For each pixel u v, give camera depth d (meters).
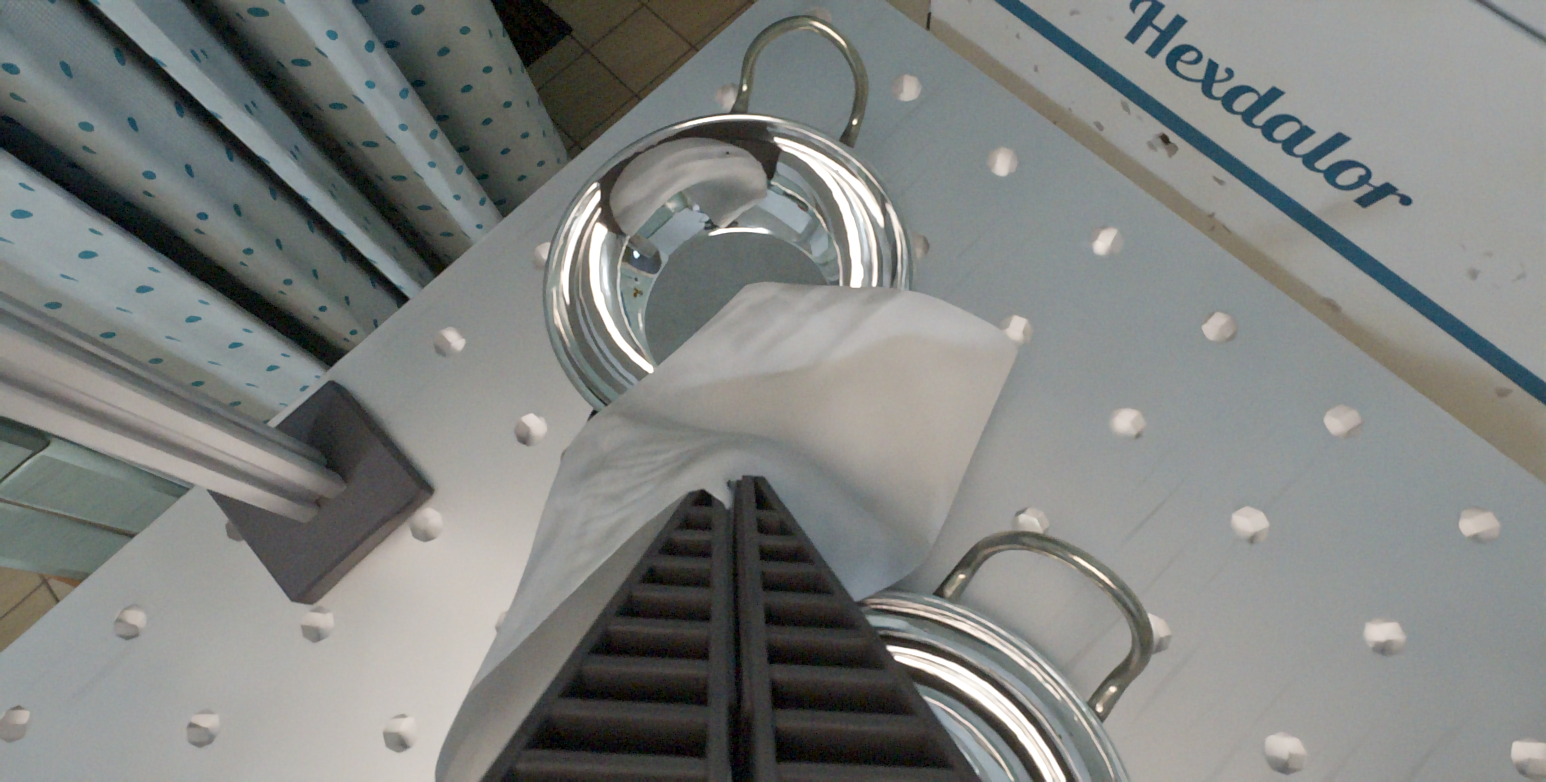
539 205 0.387
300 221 0.512
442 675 0.330
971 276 0.358
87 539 0.548
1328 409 0.331
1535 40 0.289
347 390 0.369
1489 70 0.306
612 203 0.353
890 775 0.102
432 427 0.360
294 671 0.336
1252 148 0.408
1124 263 0.354
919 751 0.111
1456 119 0.326
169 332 0.495
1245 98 0.392
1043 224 0.362
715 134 0.351
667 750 0.110
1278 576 0.314
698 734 0.109
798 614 0.135
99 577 0.354
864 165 0.333
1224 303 0.345
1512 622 0.303
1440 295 0.385
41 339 0.215
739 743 0.116
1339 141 0.370
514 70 0.598
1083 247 0.358
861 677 0.118
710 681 0.115
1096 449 0.333
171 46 0.370
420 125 0.503
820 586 0.143
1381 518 0.316
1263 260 0.452
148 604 0.349
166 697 0.337
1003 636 0.274
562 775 0.099
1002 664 0.285
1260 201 0.426
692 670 0.117
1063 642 0.314
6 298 0.216
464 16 0.526
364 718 0.328
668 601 0.134
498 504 0.348
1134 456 0.331
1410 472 0.320
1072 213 0.362
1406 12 0.314
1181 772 0.298
